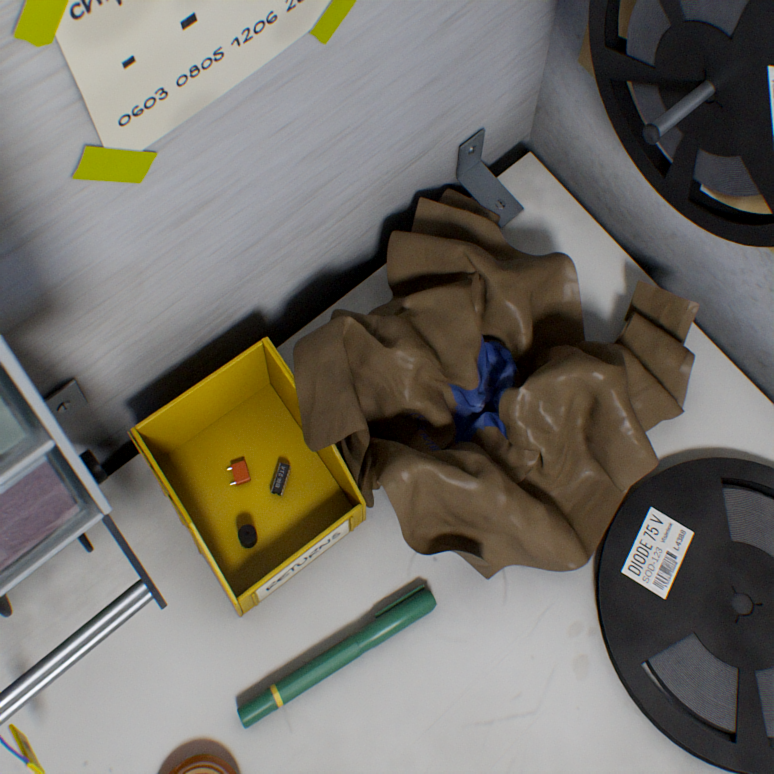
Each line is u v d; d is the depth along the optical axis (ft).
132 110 1.645
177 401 2.143
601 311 2.470
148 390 2.288
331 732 2.086
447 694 2.119
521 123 2.668
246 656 2.140
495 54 2.329
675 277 2.560
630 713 2.115
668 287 2.607
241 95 1.808
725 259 2.366
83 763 2.059
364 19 1.904
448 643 2.158
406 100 2.197
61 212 1.701
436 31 2.098
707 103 1.880
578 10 2.322
